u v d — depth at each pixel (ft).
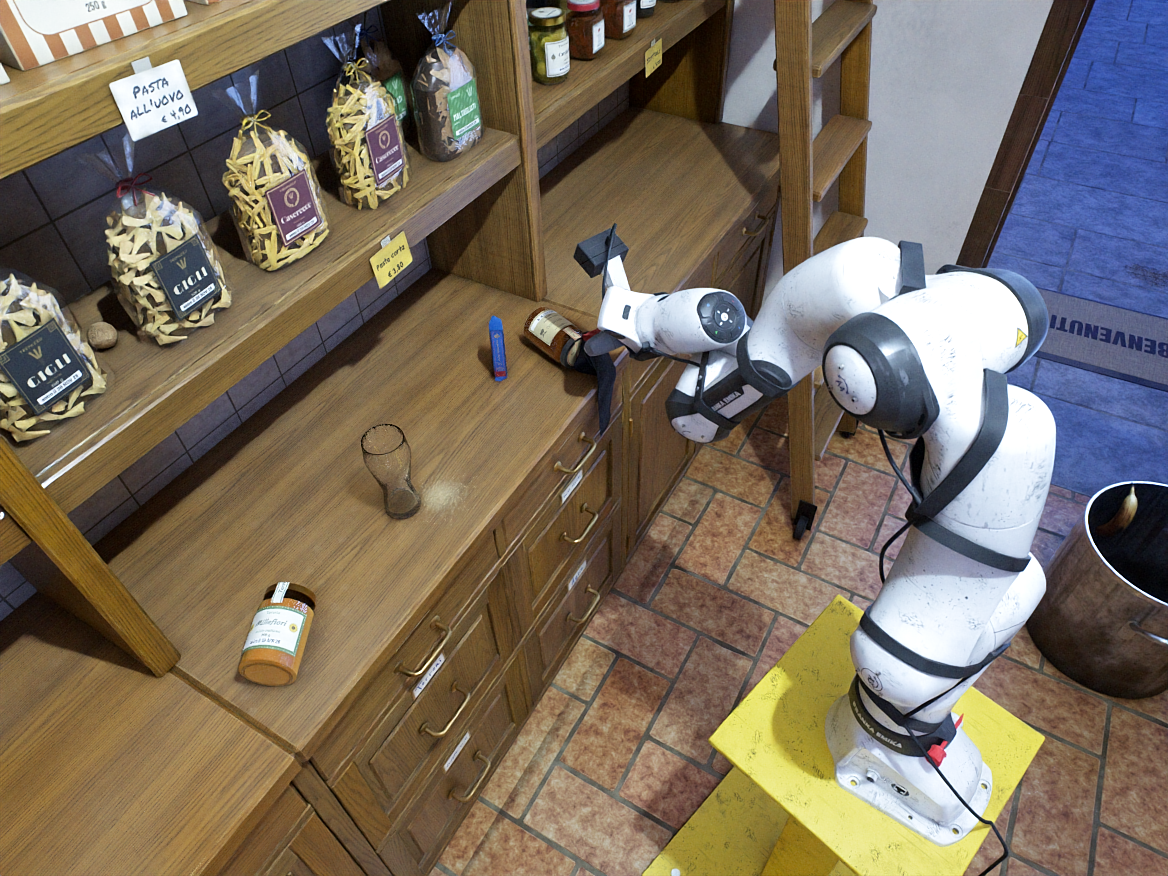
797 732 3.657
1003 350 2.292
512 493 3.923
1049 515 7.345
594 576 6.042
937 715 3.044
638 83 6.842
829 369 2.354
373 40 3.906
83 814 2.874
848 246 2.524
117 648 3.350
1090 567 5.651
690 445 7.240
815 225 7.137
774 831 5.445
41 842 2.810
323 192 3.829
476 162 4.002
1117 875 5.233
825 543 7.193
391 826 4.287
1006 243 10.560
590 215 5.734
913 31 5.737
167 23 2.502
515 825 5.563
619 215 5.723
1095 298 9.654
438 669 4.177
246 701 3.164
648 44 5.146
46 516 2.534
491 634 4.666
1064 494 7.514
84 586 2.752
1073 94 13.780
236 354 3.036
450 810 5.045
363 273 3.508
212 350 3.002
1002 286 2.341
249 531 3.773
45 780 2.965
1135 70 14.423
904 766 3.255
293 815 3.343
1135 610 5.433
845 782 3.462
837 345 2.312
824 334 2.661
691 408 3.380
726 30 6.156
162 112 2.436
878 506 7.477
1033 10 5.293
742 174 6.099
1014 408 2.198
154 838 2.809
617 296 3.607
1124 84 14.013
